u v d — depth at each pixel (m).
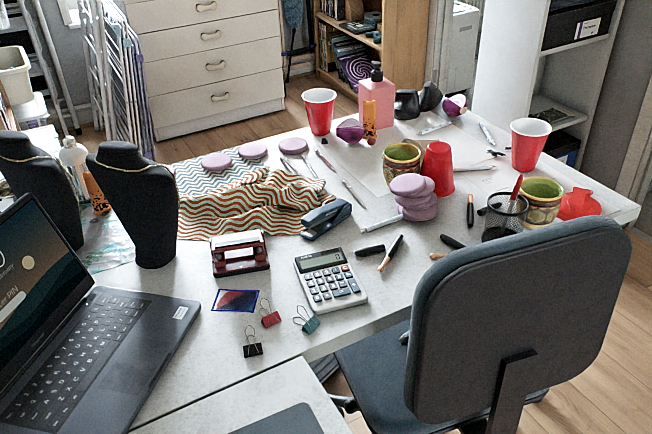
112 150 1.004
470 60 3.438
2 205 1.268
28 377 0.951
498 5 2.080
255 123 3.341
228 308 1.082
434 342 0.929
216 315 1.069
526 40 2.014
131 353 0.982
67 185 1.113
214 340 1.019
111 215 1.341
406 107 1.672
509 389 1.064
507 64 2.127
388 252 1.176
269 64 3.240
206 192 1.408
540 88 2.505
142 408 0.911
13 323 0.956
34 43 2.783
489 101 2.271
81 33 3.144
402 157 1.416
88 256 1.222
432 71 3.202
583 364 1.127
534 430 1.678
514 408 1.112
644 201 2.575
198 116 3.192
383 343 1.365
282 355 0.986
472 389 1.044
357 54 3.542
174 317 1.047
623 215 1.283
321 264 1.149
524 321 0.981
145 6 2.778
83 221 1.325
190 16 2.901
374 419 1.213
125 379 0.938
